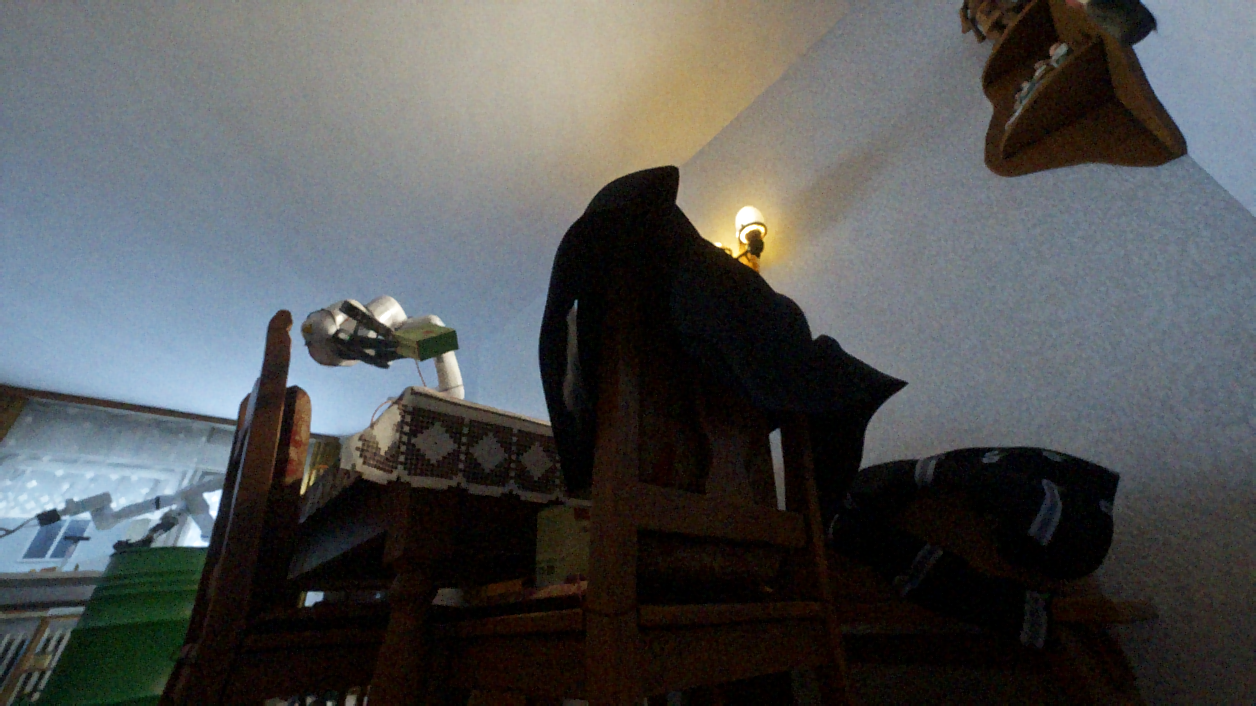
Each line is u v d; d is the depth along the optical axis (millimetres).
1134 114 1141
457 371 1306
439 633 708
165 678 2095
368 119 2211
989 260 1286
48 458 4295
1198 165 1060
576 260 544
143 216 2659
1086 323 1106
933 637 954
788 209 1872
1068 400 1090
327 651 754
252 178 2464
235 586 712
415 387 698
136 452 4717
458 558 1438
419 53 1976
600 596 485
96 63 1996
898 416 1345
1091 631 808
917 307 1390
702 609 552
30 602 3335
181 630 2172
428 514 709
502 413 775
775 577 1172
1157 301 1038
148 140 2277
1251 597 862
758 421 837
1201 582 901
